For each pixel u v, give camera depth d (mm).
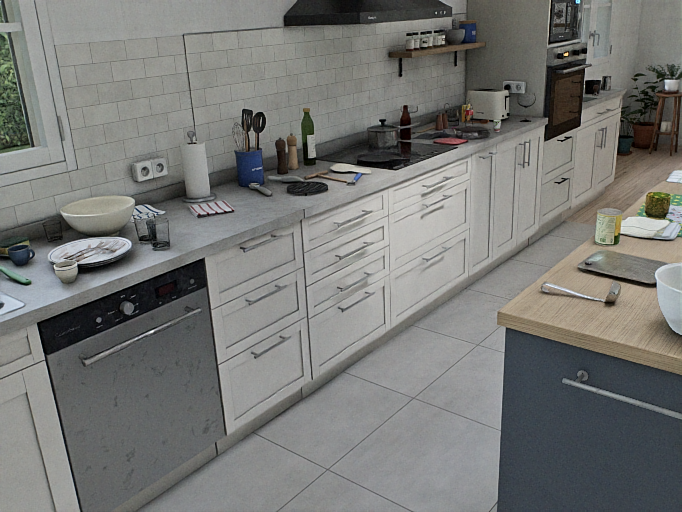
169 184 2856
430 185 3310
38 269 2124
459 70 4560
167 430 2321
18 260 2145
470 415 2830
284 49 3230
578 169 5069
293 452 2647
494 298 3924
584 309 1681
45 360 1926
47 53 2345
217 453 2648
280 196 2822
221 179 3056
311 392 3045
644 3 7364
